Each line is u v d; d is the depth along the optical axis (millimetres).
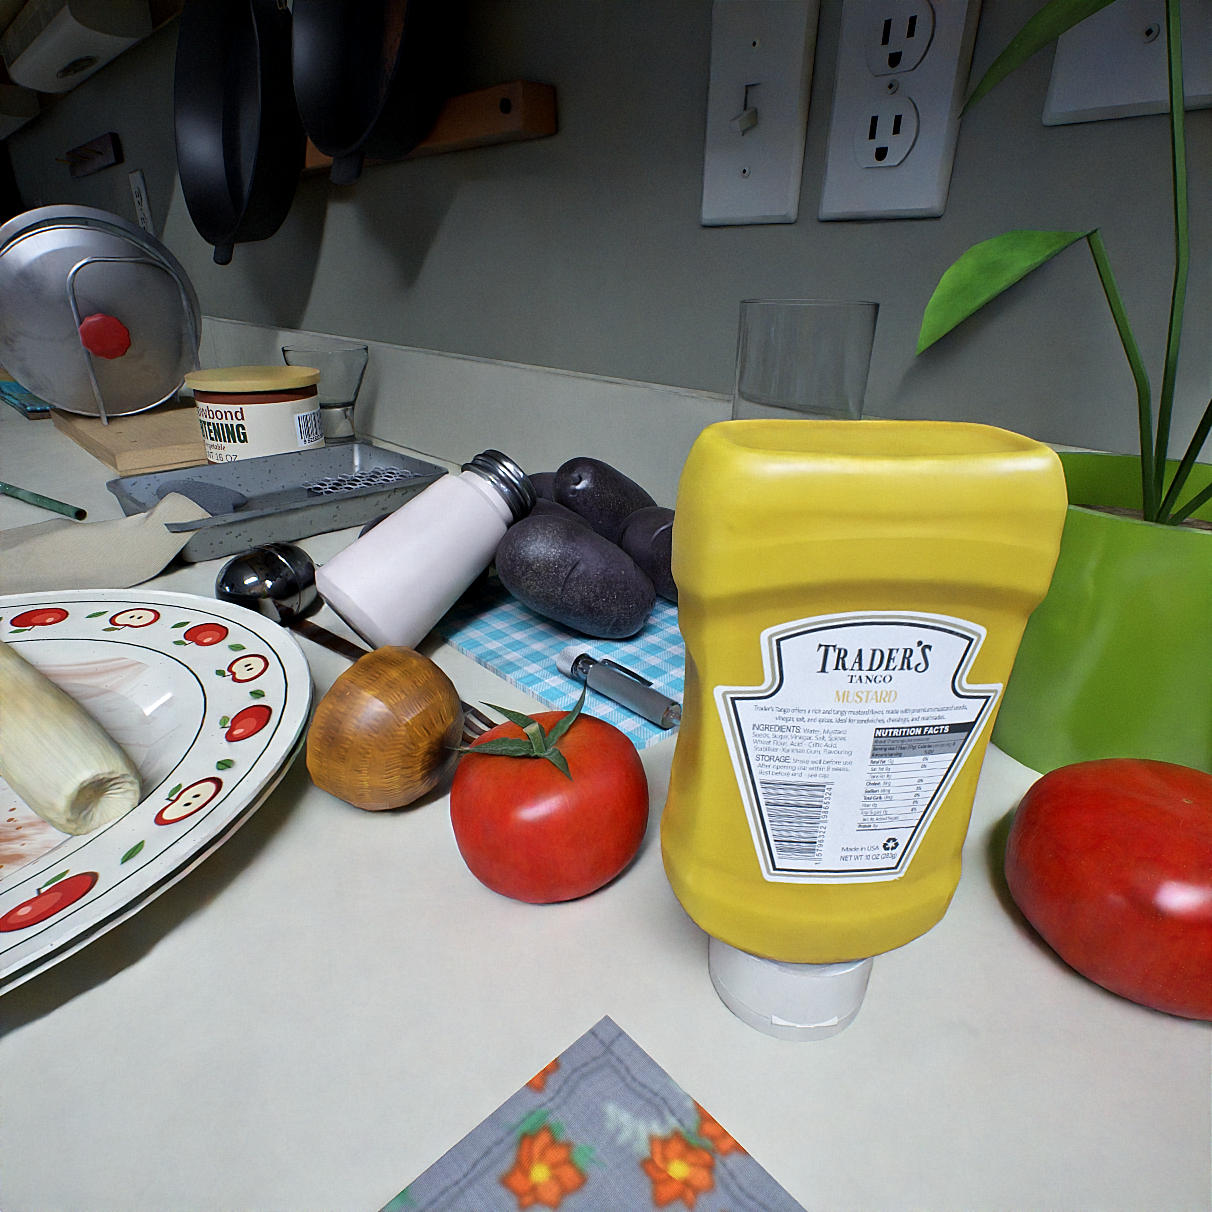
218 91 854
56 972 202
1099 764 214
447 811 263
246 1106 170
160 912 221
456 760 291
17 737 235
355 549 338
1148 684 245
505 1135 164
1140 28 295
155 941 212
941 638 141
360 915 221
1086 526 239
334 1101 172
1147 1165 161
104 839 218
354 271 809
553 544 342
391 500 556
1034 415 365
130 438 715
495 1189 155
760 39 408
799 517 129
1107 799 196
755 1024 187
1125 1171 160
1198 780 203
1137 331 327
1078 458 315
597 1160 160
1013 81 335
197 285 1181
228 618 343
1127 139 311
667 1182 156
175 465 696
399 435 790
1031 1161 161
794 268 436
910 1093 175
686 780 169
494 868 211
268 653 314
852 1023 191
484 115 543
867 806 156
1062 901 191
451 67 551
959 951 211
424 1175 157
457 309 690
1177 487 259
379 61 618
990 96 342
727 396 481
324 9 630
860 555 130
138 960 206
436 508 346
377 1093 173
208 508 544
